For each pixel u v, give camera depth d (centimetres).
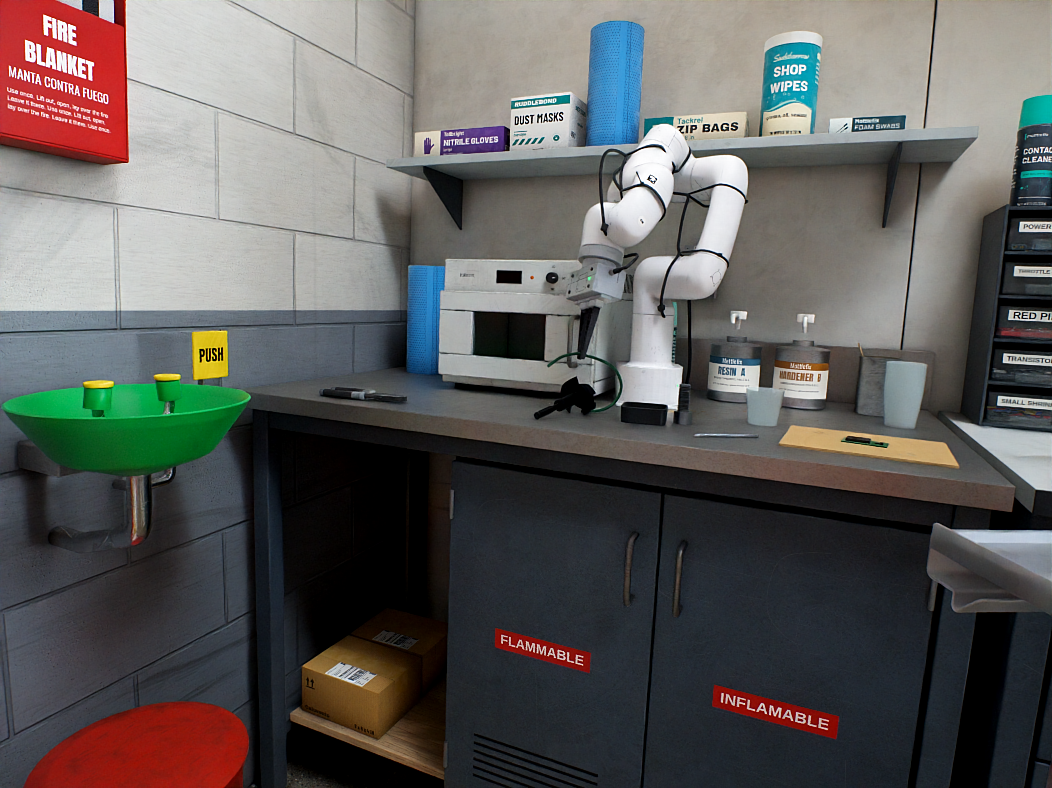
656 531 97.7
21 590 96.3
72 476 102.0
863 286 137.2
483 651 112.5
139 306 110.1
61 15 88.7
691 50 146.3
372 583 179.4
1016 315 112.6
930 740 84.7
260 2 127.2
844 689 88.9
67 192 97.6
